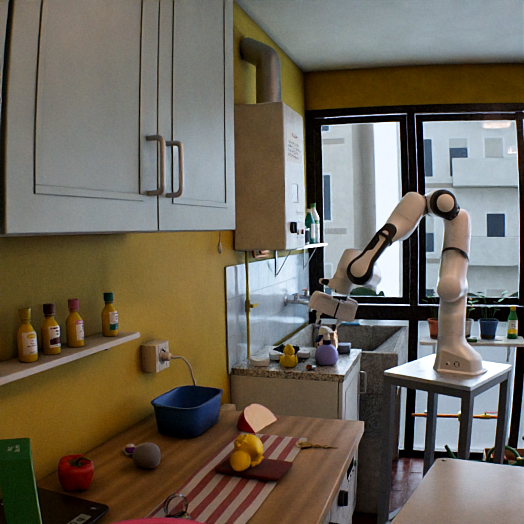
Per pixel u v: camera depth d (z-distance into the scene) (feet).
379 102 10.721
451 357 6.686
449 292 6.482
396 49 9.470
